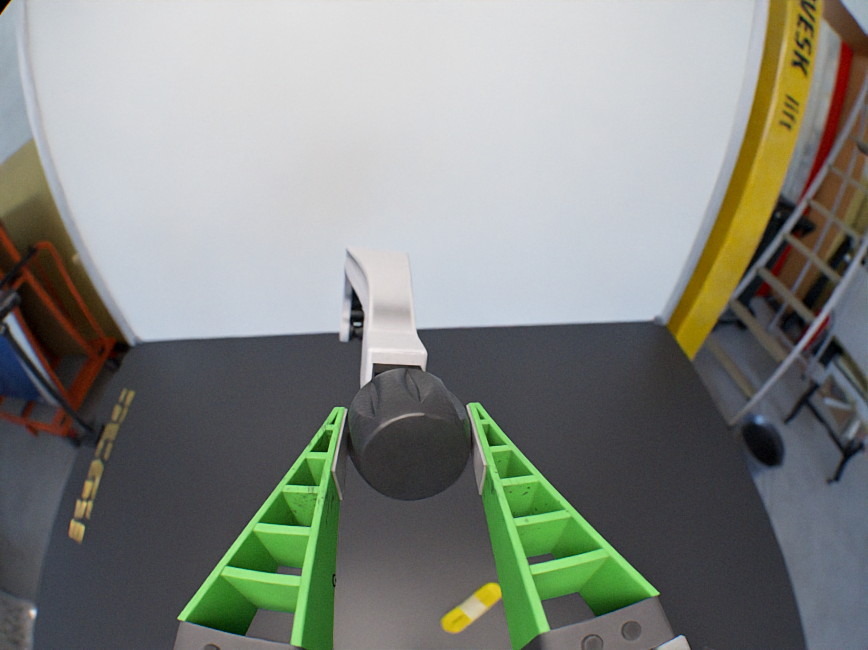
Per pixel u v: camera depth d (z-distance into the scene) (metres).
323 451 0.111
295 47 0.352
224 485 0.467
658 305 0.763
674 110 0.437
